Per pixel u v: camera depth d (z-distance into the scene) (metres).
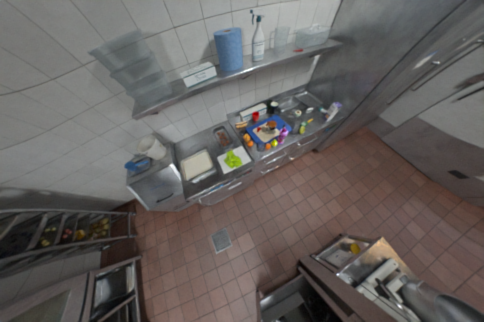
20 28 0.369
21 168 0.693
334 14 0.835
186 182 1.012
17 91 0.461
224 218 1.604
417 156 1.494
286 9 0.700
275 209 1.583
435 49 0.606
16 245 0.732
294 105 1.285
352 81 0.977
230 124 1.309
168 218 1.686
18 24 0.364
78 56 0.471
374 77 0.820
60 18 0.381
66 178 0.934
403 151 1.633
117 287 1.158
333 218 1.433
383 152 1.774
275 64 0.767
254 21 0.698
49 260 0.948
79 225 1.121
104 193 1.363
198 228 1.575
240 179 1.146
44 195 0.941
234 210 1.641
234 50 0.645
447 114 1.127
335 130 1.376
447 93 1.106
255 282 1.219
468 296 0.935
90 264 1.260
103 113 0.725
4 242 0.775
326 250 1.166
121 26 0.470
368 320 0.452
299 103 1.349
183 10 0.527
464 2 0.463
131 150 1.080
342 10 0.781
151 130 1.020
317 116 1.214
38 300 0.609
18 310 0.566
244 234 1.479
